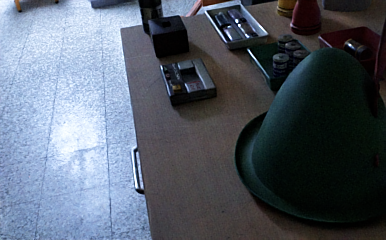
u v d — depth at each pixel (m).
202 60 0.847
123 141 2.157
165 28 0.872
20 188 1.939
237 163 0.566
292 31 0.911
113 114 2.378
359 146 0.484
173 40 0.865
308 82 0.511
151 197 0.543
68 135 2.252
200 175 0.567
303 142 0.496
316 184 0.489
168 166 0.589
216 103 0.711
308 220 0.486
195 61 0.802
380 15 0.939
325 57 0.520
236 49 0.872
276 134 0.522
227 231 0.485
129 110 2.395
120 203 1.794
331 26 0.918
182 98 0.713
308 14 0.872
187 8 3.664
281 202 0.505
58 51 3.184
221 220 0.499
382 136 0.498
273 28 0.941
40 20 3.797
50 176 1.988
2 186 1.964
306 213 0.488
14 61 3.116
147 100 0.741
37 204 1.840
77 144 2.177
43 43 3.345
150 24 0.899
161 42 0.862
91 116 2.384
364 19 0.930
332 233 0.467
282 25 0.949
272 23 0.964
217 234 0.483
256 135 0.618
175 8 3.695
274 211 0.502
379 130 0.496
